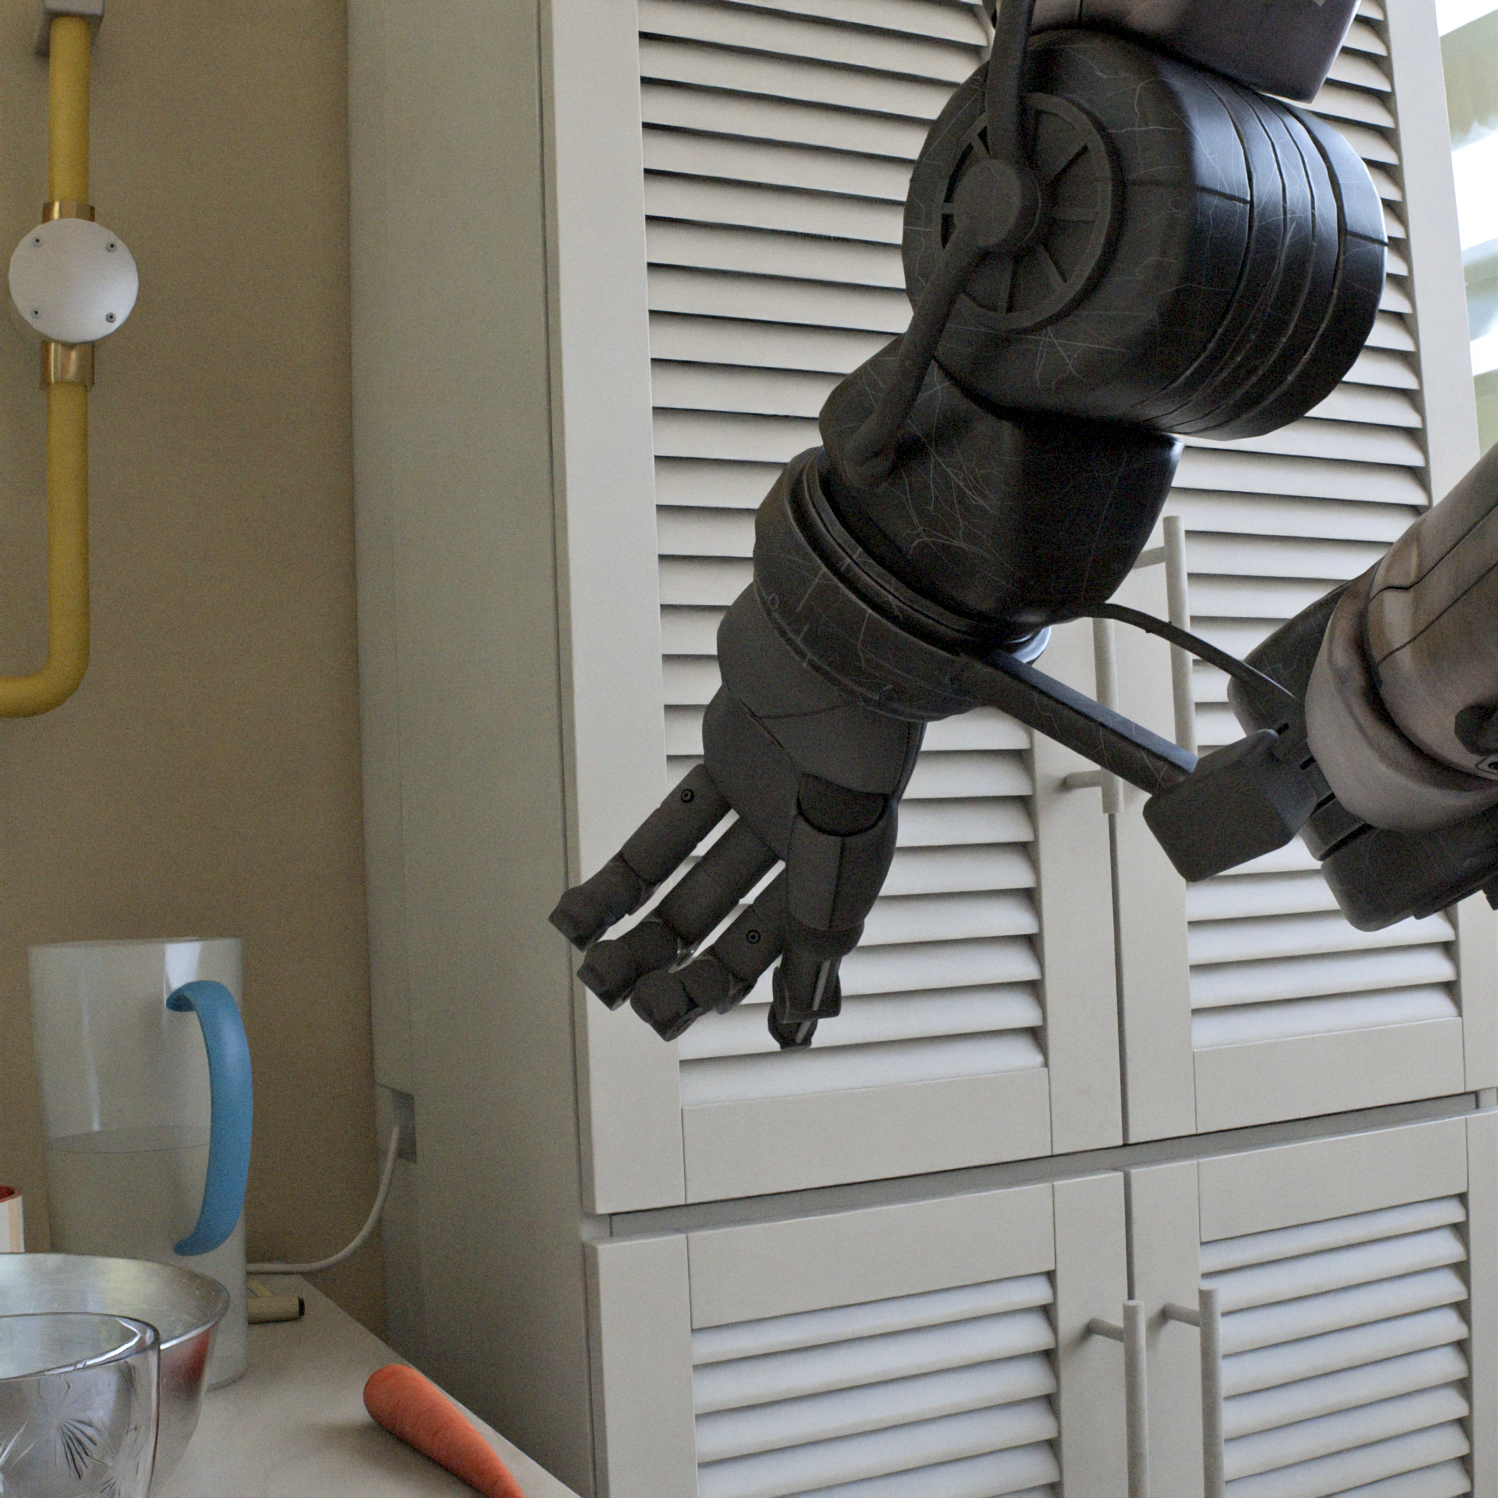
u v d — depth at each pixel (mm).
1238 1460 1135
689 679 1008
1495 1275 1232
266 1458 839
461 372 1124
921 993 1065
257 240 1335
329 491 1348
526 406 1022
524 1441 1064
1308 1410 1159
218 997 936
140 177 1300
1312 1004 1187
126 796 1274
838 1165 1022
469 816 1122
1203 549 1166
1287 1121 1190
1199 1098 1130
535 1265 1037
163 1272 792
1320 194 335
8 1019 1231
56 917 1249
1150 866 1124
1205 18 323
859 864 431
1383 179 1259
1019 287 332
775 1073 1017
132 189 1297
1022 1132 1074
